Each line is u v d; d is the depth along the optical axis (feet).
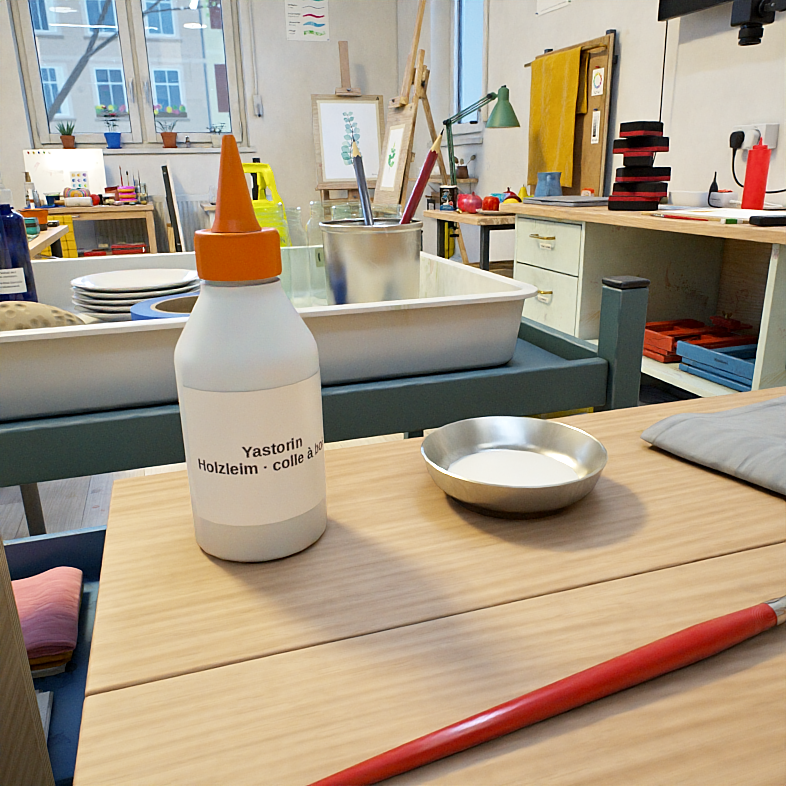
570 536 0.889
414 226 1.592
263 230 0.796
